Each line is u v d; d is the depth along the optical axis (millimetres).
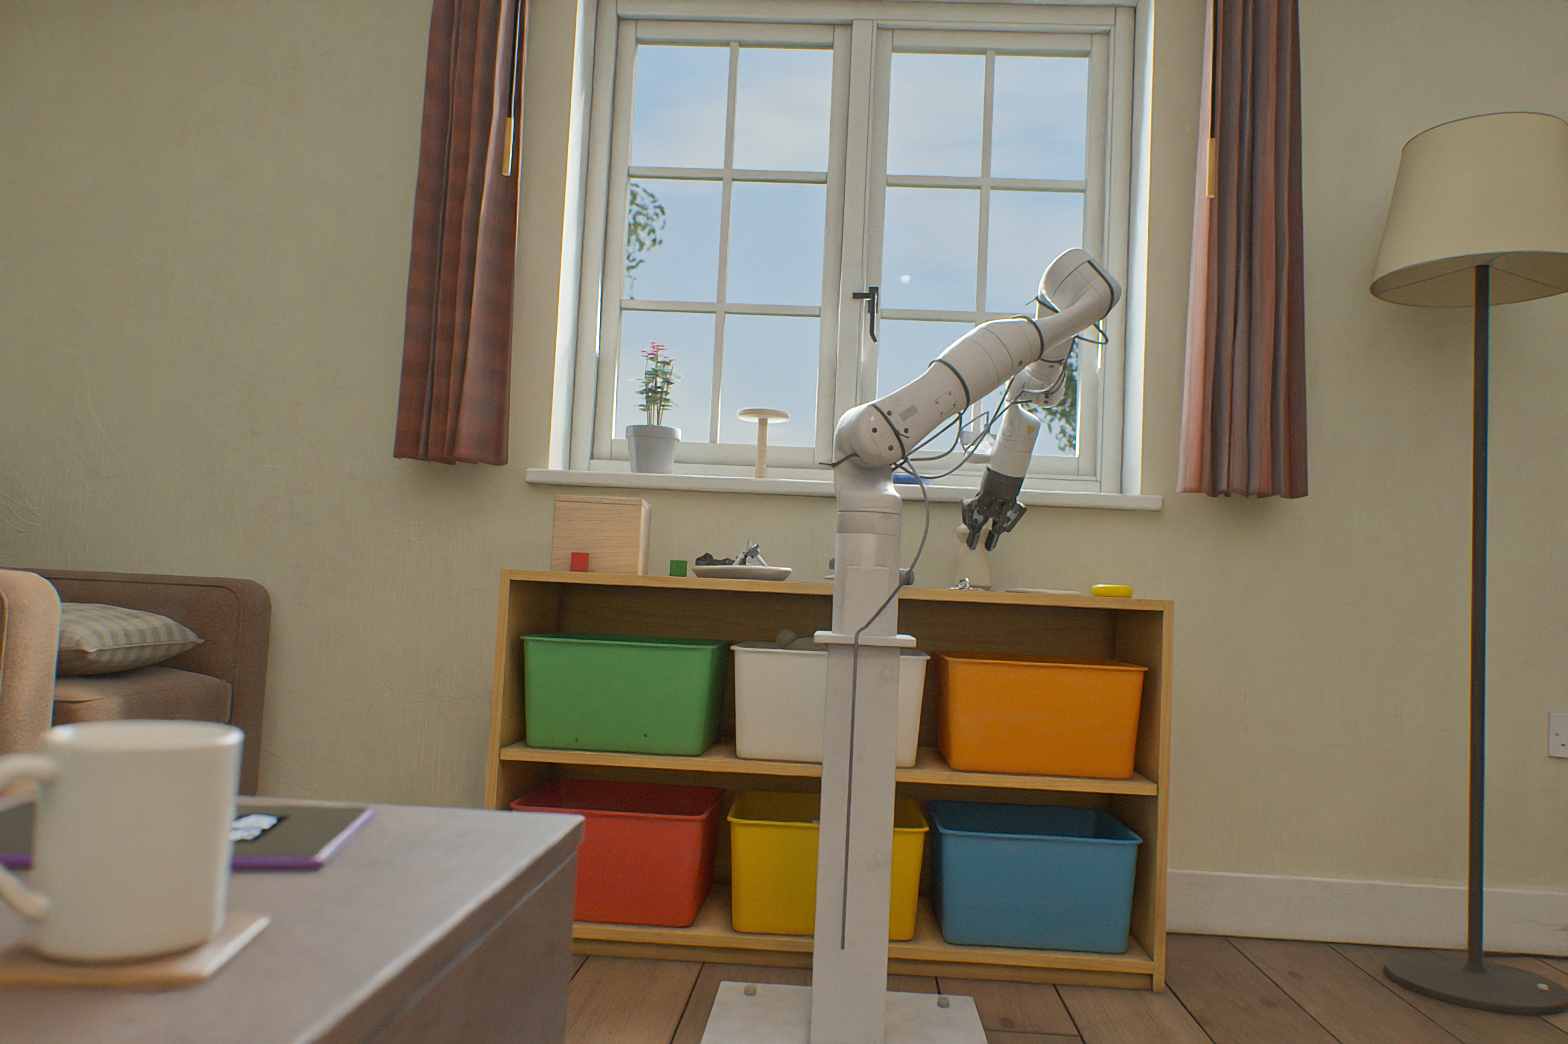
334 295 2419
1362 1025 1780
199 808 522
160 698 1930
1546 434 2293
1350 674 2278
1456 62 2350
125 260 2443
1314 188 2345
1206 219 2220
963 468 2524
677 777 2294
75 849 498
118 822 501
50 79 2478
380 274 2417
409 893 657
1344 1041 1708
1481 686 2028
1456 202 1978
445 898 650
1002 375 1683
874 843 1570
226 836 542
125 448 2416
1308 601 2291
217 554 2393
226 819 540
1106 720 1944
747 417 2421
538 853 775
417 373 2283
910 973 1918
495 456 2314
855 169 2552
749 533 2348
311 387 2408
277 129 2448
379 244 2422
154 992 485
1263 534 2304
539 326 2395
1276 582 2296
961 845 1934
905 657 1953
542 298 2399
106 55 2476
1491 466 2293
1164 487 2318
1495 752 2257
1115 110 2536
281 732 2362
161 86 2466
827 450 2540
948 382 1642
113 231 2449
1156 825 1912
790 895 1942
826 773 1579
